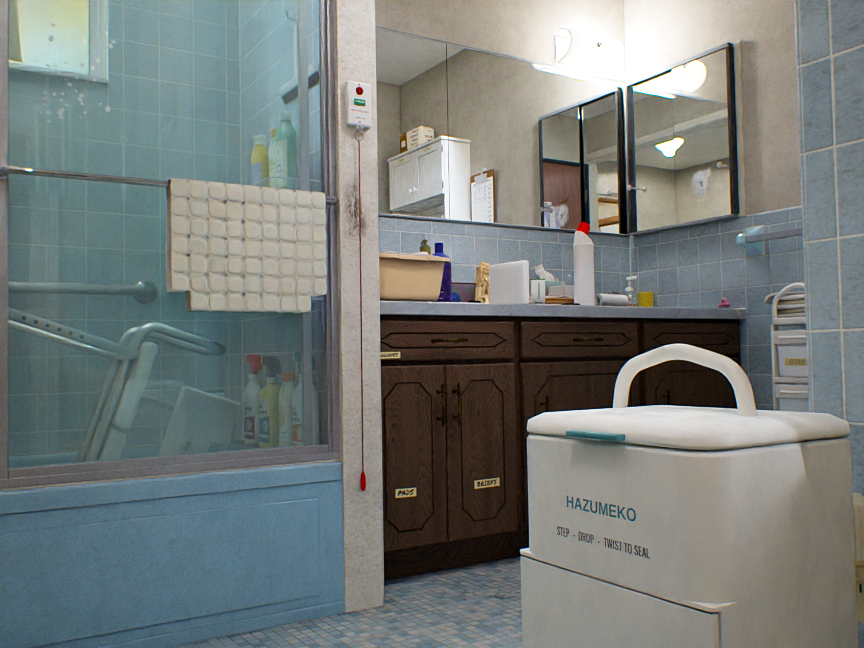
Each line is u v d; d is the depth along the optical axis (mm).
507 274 2651
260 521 1994
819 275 1012
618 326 2808
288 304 2000
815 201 1017
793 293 2712
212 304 1902
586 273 2802
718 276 3256
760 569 800
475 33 3269
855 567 935
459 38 3228
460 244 3183
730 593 777
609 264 3591
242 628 1960
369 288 2178
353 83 2160
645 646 831
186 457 1931
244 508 1975
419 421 2379
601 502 885
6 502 1710
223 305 1915
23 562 1722
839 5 992
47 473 1774
